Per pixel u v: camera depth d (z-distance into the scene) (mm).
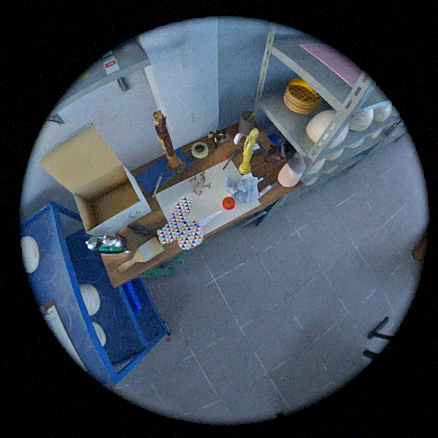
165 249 731
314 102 754
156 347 1299
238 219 774
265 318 1379
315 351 1305
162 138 624
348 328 1353
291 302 1416
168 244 737
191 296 1419
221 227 762
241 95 927
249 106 1034
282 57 579
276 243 1555
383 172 1802
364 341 1315
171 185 814
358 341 1318
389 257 1529
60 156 544
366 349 1289
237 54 695
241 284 1452
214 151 871
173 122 730
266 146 886
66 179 613
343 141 785
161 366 1258
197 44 490
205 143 884
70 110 544
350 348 1303
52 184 762
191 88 630
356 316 1381
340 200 1686
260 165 853
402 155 1895
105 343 858
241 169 818
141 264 711
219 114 977
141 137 845
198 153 838
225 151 872
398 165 1843
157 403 1161
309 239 1569
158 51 455
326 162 1068
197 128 831
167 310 1383
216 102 748
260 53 736
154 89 593
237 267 1490
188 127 797
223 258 1509
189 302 1405
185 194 801
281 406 1170
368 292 1438
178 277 1459
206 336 1334
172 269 1476
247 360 1286
